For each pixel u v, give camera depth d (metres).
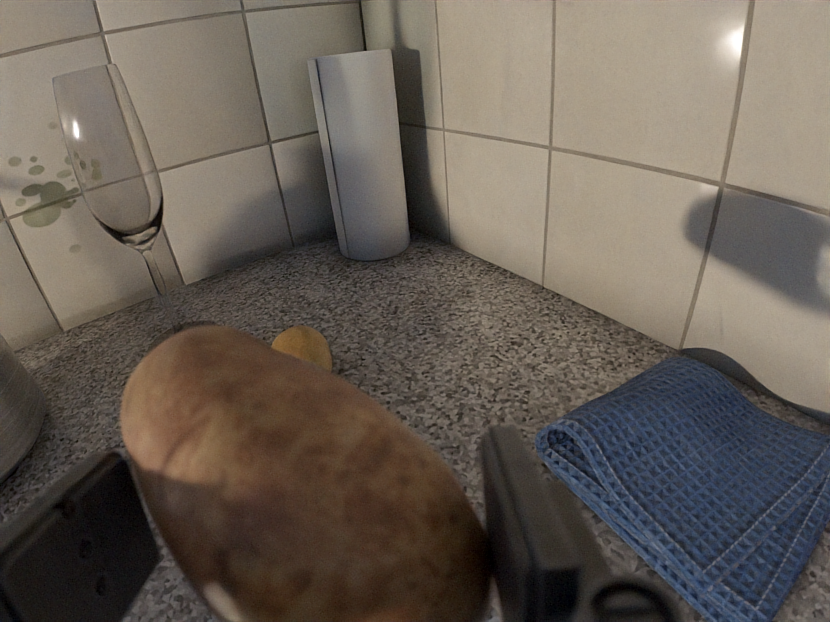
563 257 0.416
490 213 0.477
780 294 0.265
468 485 0.262
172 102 0.443
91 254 0.451
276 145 0.531
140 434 0.081
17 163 0.375
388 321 0.422
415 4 0.442
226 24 0.442
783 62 0.214
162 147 0.455
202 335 0.102
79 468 0.079
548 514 0.059
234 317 0.452
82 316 0.467
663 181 0.307
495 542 0.076
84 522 0.072
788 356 0.273
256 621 0.063
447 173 0.511
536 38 0.345
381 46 0.518
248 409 0.079
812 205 0.230
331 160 0.481
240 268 0.554
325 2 0.493
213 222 0.522
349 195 0.496
